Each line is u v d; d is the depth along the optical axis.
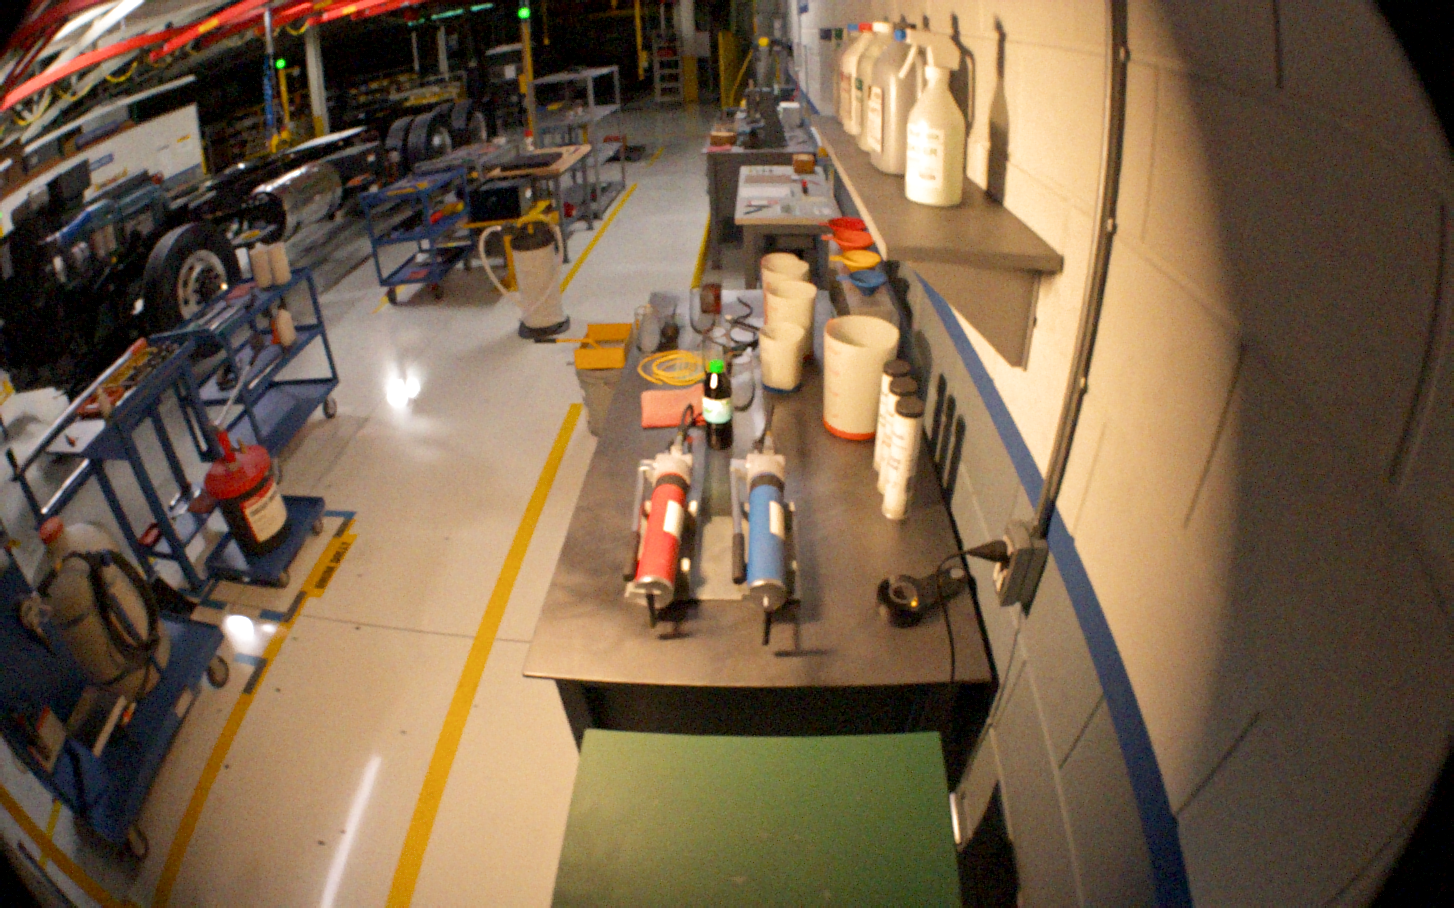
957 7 1.079
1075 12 0.623
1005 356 0.961
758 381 1.834
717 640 1.127
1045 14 0.708
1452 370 0.172
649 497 1.451
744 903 0.741
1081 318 0.711
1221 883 0.345
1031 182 0.875
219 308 2.912
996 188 1.032
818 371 1.868
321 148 6.434
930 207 0.972
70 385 3.787
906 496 1.329
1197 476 0.504
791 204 3.336
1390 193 0.209
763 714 1.227
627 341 3.135
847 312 2.182
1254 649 0.391
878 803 0.850
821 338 2.036
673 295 2.360
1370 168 0.224
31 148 5.457
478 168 5.360
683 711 1.237
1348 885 0.174
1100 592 0.698
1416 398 0.217
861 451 1.552
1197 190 0.463
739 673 1.068
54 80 4.334
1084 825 0.640
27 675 1.136
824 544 1.307
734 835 0.827
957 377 1.359
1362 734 0.232
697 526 1.356
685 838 0.826
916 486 1.437
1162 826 0.472
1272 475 0.388
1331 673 0.286
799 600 1.186
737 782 0.898
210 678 1.963
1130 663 0.606
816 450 1.563
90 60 4.968
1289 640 0.346
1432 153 0.139
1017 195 0.938
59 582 1.416
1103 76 0.597
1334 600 0.298
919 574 1.224
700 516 1.393
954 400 1.388
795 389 1.771
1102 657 0.674
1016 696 0.943
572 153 5.536
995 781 0.982
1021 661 0.939
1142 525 0.608
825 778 0.893
